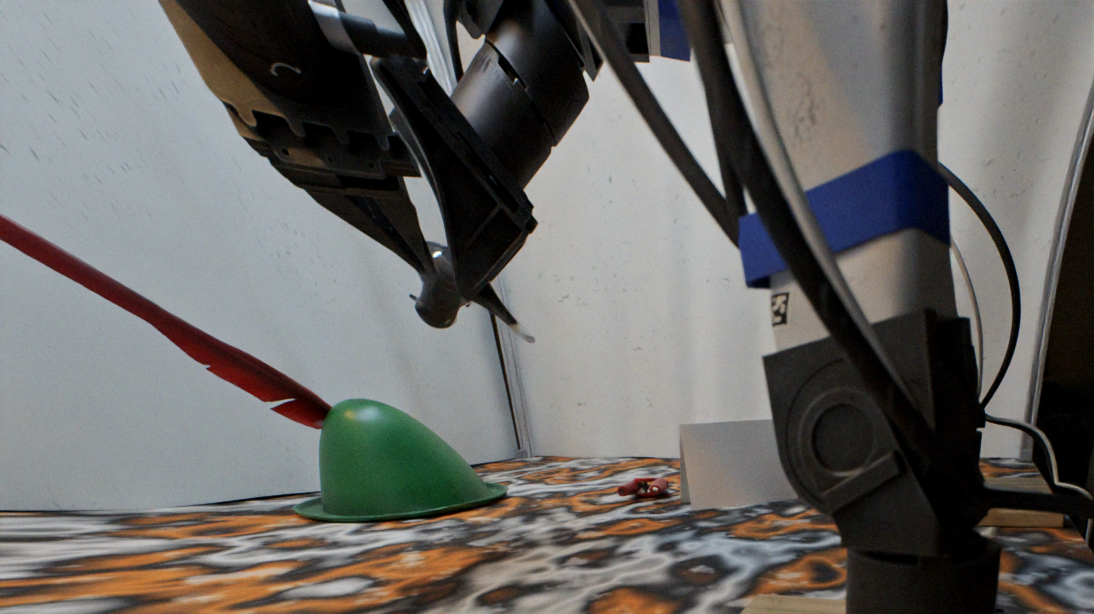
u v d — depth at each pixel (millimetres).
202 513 804
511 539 656
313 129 435
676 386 1249
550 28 543
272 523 756
